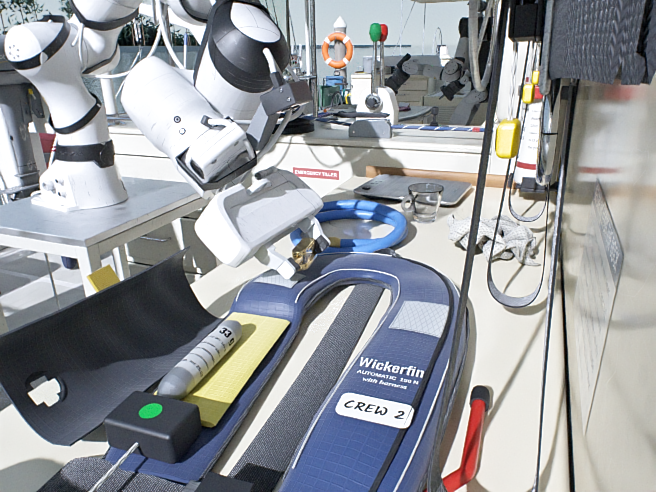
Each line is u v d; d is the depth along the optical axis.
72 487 0.351
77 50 1.029
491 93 0.200
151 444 0.361
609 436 0.264
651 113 0.269
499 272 0.701
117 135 1.716
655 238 0.226
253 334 0.520
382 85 1.592
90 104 1.078
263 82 0.609
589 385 0.345
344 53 9.180
